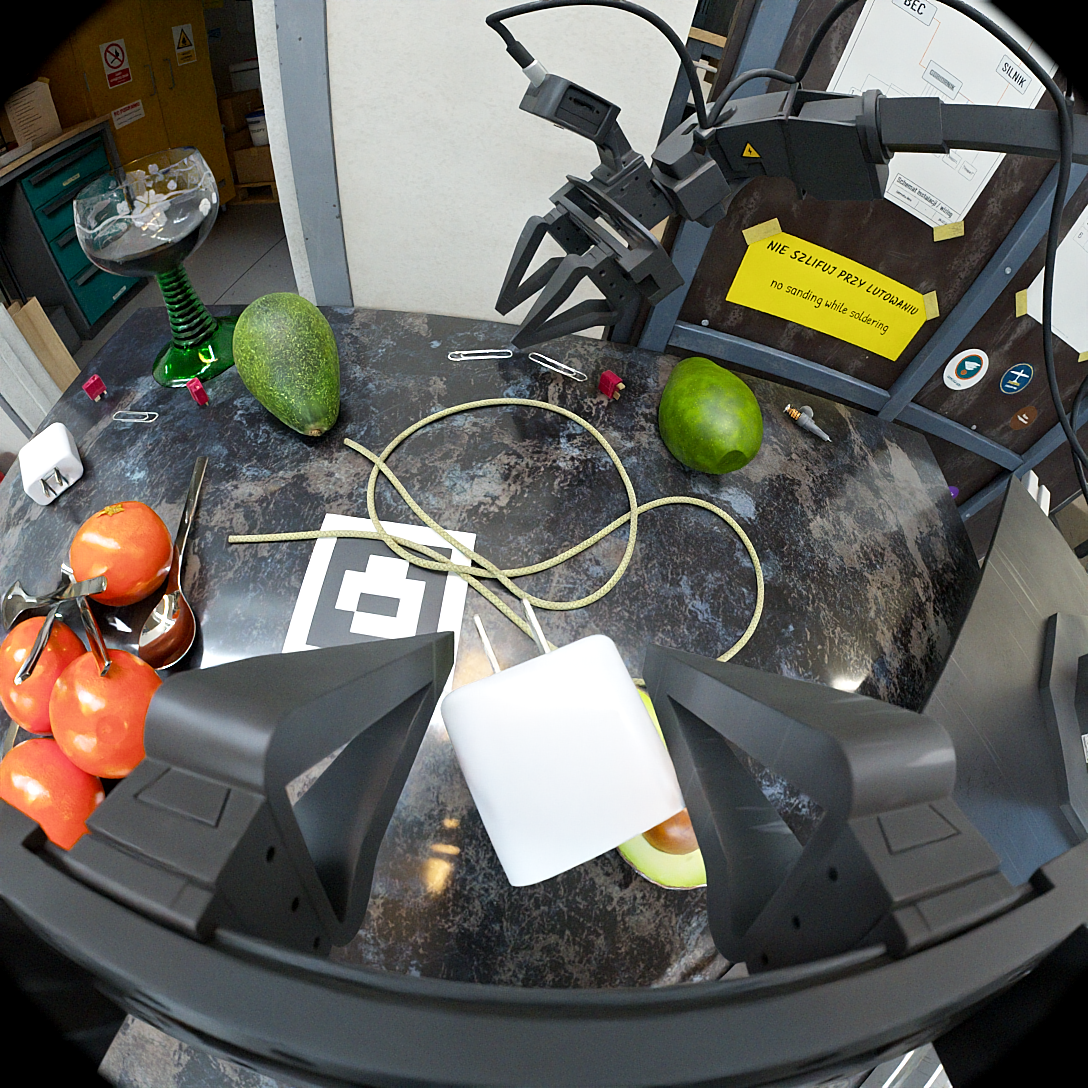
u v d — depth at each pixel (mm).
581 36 236
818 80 243
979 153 239
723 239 404
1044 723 191
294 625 213
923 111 126
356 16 215
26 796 99
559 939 158
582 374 338
